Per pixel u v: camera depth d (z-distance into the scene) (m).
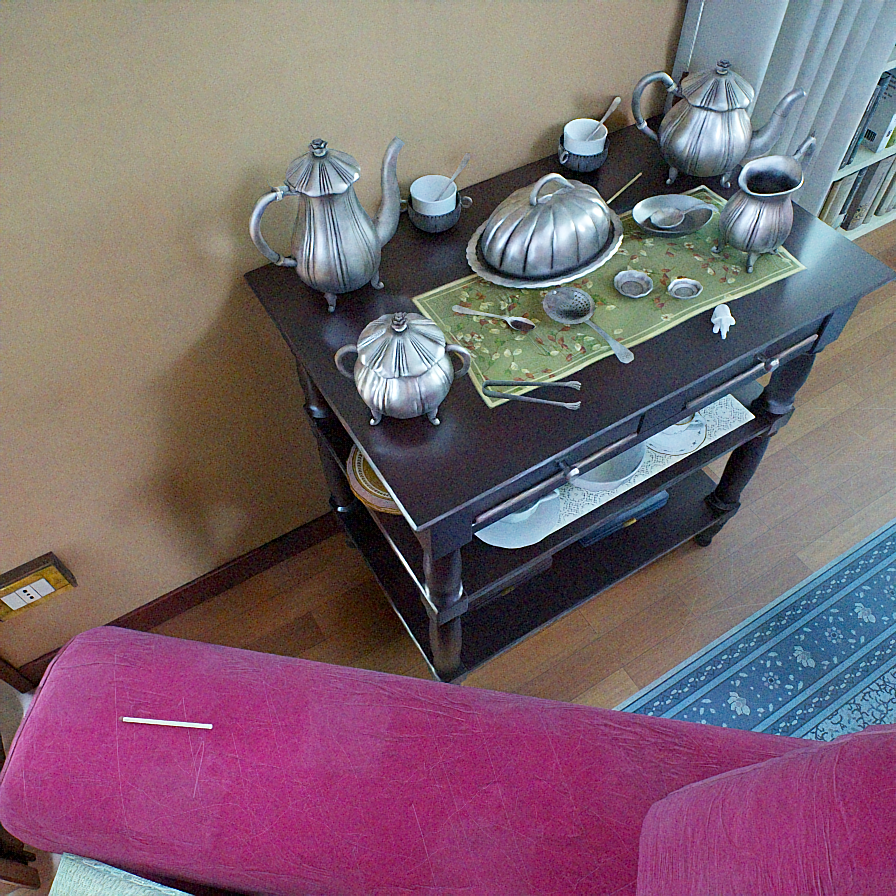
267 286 0.958
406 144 0.984
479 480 0.774
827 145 1.353
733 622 1.431
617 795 0.700
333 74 0.861
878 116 1.783
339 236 0.849
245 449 1.243
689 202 1.016
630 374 0.855
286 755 0.731
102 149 0.784
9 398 0.936
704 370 0.856
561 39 0.994
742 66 1.045
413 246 0.998
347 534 1.480
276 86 0.836
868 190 1.960
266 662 0.808
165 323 0.982
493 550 1.047
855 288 0.931
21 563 1.152
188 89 0.787
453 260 0.979
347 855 0.685
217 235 0.931
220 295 0.997
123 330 0.955
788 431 1.697
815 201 1.442
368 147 0.956
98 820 0.713
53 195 0.790
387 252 0.992
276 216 0.957
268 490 1.355
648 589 1.477
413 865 0.678
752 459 1.261
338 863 0.684
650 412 0.892
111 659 0.801
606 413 0.822
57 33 0.687
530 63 0.996
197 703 0.765
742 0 0.989
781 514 1.570
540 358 0.872
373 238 0.882
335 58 0.849
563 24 0.979
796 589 1.465
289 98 0.854
